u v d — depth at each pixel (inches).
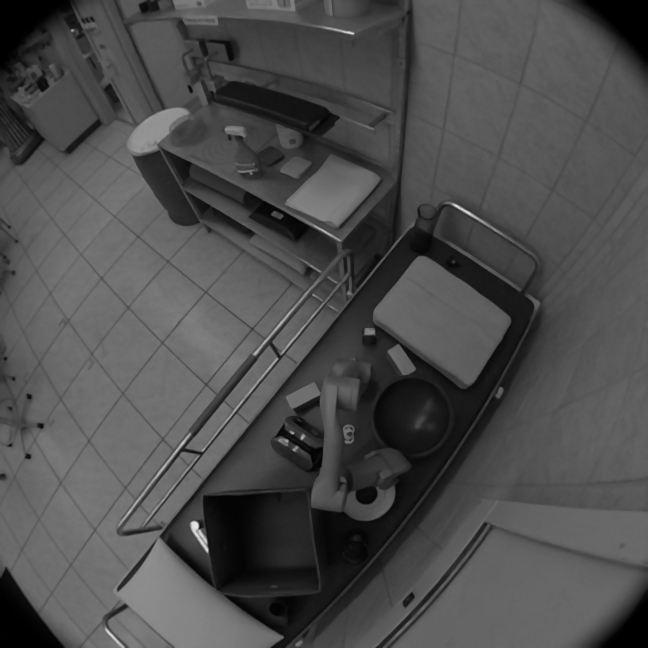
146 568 37.56
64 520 71.81
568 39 20.57
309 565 39.25
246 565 39.71
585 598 7.19
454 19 27.09
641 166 25.07
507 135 36.32
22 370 88.79
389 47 35.73
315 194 56.16
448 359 44.33
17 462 78.15
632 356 19.25
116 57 72.04
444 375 46.34
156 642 59.45
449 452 43.60
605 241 35.80
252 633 33.93
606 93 22.32
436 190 53.46
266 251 84.07
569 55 22.03
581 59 21.40
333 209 54.53
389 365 48.21
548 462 23.73
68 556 67.98
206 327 87.65
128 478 75.64
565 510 12.02
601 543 8.16
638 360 18.05
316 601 37.87
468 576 16.66
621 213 31.20
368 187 54.87
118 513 72.52
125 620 61.59
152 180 81.48
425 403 44.83
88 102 116.86
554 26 20.40
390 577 39.30
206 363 84.38
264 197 57.27
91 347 88.92
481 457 43.60
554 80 25.78
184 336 87.35
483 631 10.81
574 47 20.85
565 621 7.14
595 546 8.36
